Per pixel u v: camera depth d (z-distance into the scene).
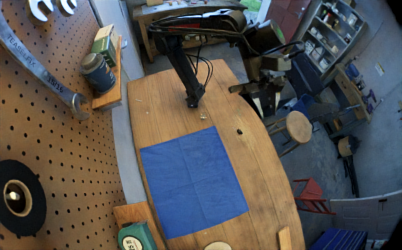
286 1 1.498
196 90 0.559
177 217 0.484
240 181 0.549
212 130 0.646
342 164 1.347
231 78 0.785
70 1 0.138
